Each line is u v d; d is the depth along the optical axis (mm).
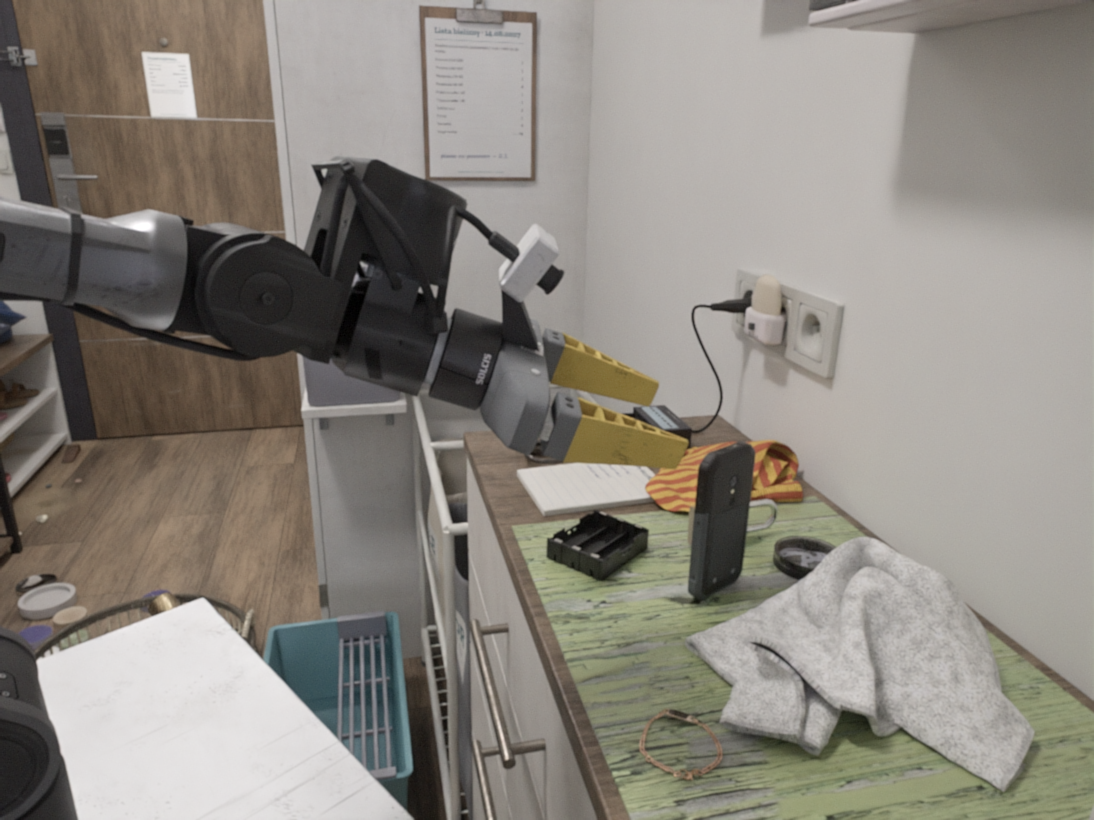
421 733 1673
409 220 413
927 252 674
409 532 1800
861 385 774
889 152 714
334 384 1496
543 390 406
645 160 1306
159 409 3231
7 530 2319
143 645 622
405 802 1290
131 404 3198
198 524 2541
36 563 2300
